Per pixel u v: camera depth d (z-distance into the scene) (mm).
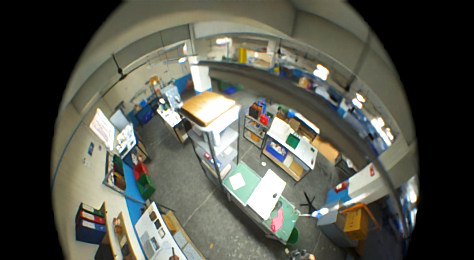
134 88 2842
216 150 1342
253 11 357
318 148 3261
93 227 374
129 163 2468
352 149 304
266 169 2819
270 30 728
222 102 1076
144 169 2561
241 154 3033
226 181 1806
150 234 1286
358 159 292
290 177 2714
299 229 2102
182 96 4995
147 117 3926
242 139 3302
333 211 1656
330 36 459
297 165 2562
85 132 672
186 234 1882
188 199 2433
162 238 1285
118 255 642
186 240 1829
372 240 1481
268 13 415
